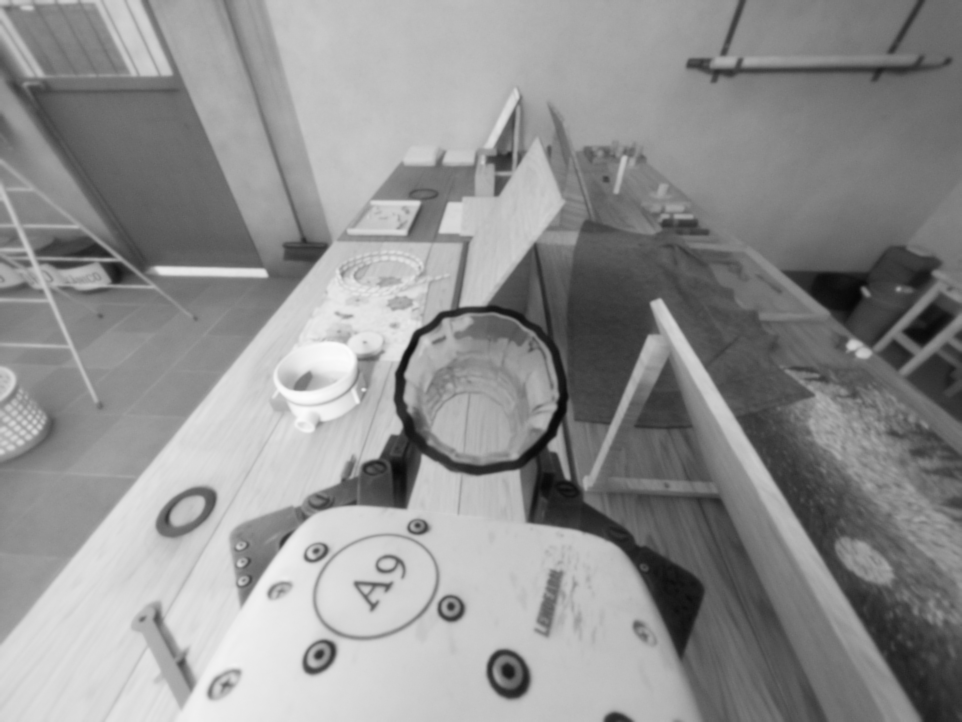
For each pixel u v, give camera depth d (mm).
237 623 74
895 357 1856
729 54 1622
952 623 359
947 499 454
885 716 119
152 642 352
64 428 1575
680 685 70
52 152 2101
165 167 2160
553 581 87
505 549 95
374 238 1088
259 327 2120
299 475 494
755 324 726
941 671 332
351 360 599
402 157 1996
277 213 2258
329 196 2166
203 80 1818
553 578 87
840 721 228
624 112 1792
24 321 2195
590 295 823
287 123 1921
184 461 513
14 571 1147
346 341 701
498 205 869
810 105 1725
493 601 80
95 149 2117
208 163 2128
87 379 1599
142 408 1657
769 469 489
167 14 1657
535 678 66
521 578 87
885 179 1913
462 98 1797
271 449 526
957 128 1747
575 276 890
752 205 2043
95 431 1561
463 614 76
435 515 107
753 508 213
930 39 1548
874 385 603
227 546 425
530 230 556
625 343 692
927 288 2020
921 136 1778
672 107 1766
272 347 703
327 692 61
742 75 1668
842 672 156
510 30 1617
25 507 1307
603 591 87
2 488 1364
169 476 495
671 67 1665
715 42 1599
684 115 1784
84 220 2377
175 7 1639
